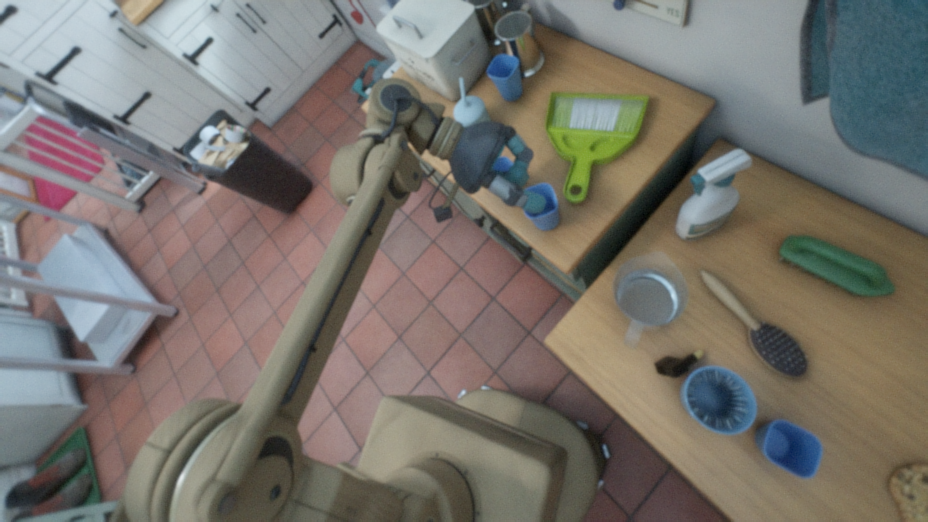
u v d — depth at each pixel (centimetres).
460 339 170.6
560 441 122.0
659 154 82.9
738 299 77.1
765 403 71.3
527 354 159.5
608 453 126.9
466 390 150.5
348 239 38.4
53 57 193.2
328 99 259.4
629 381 79.3
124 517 33.2
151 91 226.9
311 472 44.9
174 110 239.6
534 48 97.0
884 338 69.6
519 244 150.1
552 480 73.1
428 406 88.1
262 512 31.2
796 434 64.8
